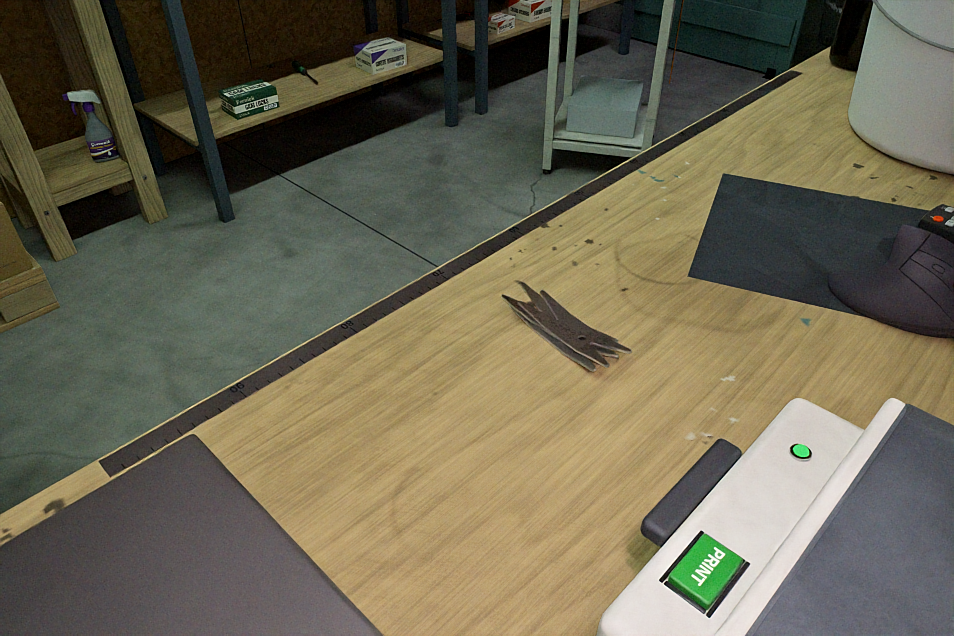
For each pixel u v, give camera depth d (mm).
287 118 3029
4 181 2247
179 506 370
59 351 1874
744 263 627
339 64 2746
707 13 3464
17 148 1983
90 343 1899
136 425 1665
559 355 535
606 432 474
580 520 420
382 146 2829
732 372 519
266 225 2365
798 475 277
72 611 325
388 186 2569
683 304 582
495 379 515
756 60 3417
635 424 479
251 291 2076
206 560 345
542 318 556
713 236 662
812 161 782
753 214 693
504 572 394
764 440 292
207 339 1908
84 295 2068
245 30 2718
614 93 2590
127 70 2400
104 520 363
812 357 531
